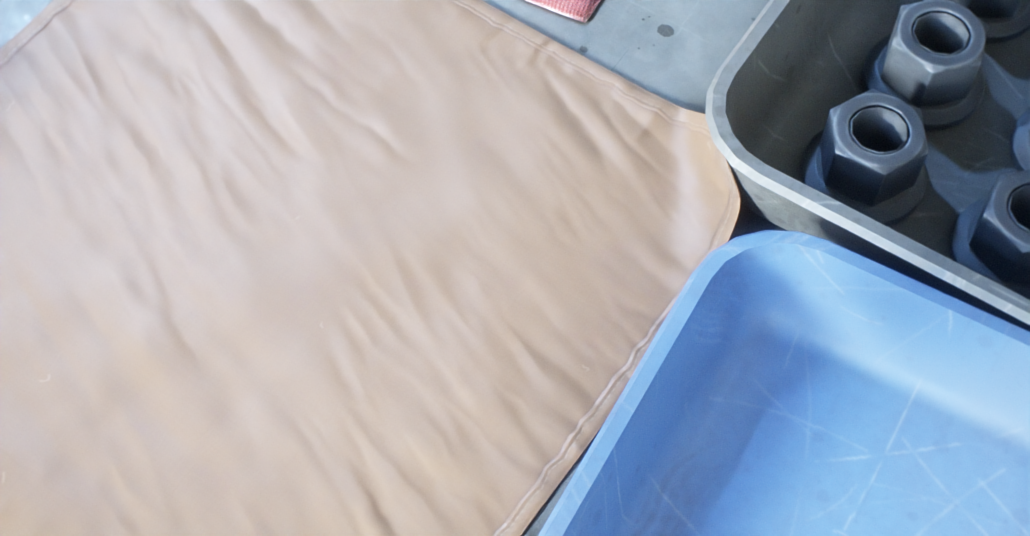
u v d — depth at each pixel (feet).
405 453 1.709
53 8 2.035
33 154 1.916
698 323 1.672
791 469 1.689
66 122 1.941
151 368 1.765
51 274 1.828
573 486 1.551
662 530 1.655
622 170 1.896
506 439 1.717
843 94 1.946
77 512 1.676
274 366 1.766
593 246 1.843
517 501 1.679
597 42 2.005
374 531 1.663
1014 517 1.658
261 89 1.964
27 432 1.725
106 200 1.881
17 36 2.012
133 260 1.837
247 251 1.842
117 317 1.798
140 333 1.787
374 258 1.835
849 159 1.781
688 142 1.911
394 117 1.940
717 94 1.777
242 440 1.719
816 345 1.760
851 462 1.692
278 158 1.910
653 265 1.829
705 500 1.671
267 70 1.980
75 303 1.808
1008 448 1.699
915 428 1.712
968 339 1.659
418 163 1.904
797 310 1.757
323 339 1.783
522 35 2.005
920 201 1.864
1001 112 1.930
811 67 1.958
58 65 1.987
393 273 1.826
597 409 1.734
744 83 1.817
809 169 1.867
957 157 1.896
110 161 1.910
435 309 1.801
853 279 1.687
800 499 1.671
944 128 1.914
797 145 1.907
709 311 1.691
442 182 1.890
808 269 1.709
